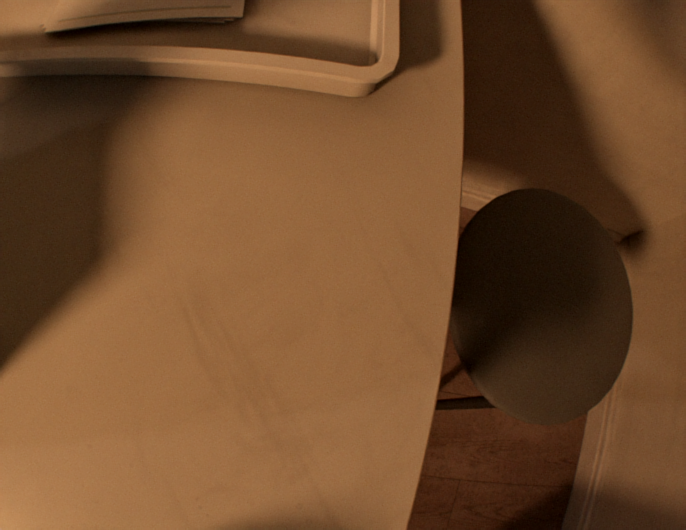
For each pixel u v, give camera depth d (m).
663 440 0.587
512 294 0.464
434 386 0.167
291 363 0.169
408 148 0.189
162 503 0.156
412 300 0.174
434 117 0.193
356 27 0.202
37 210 0.183
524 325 0.456
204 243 0.179
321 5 0.205
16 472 0.157
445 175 0.187
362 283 0.176
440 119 0.193
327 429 0.163
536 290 0.466
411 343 0.171
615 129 0.532
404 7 0.210
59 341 0.170
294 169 0.187
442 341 0.171
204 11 0.198
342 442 0.162
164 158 0.188
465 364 0.451
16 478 0.157
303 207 0.183
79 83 0.198
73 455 0.160
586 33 0.391
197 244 0.179
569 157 0.656
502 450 0.846
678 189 0.589
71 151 0.189
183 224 0.181
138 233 0.180
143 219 0.182
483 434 0.855
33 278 0.176
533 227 0.481
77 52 0.174
